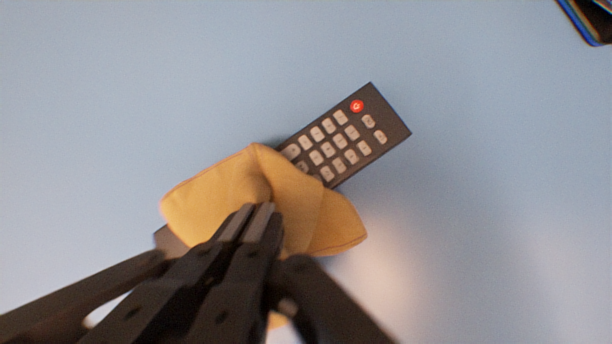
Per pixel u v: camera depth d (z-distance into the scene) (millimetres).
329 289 68
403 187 181
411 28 195
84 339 51
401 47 195
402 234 177
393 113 165
